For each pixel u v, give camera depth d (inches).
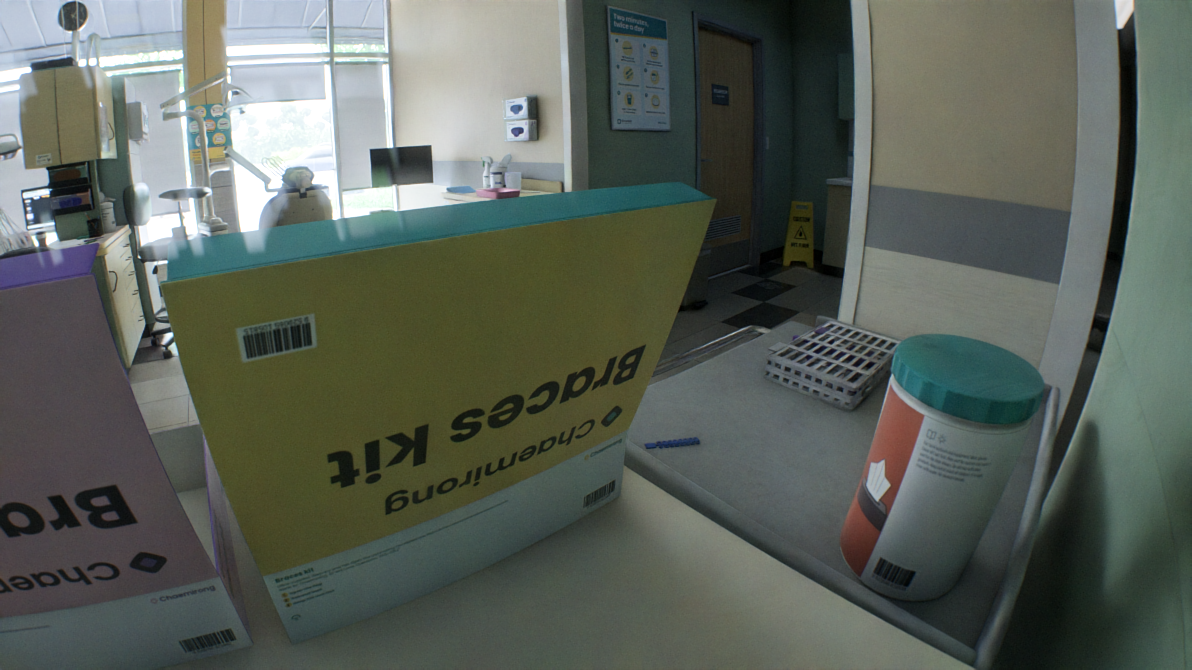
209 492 9.88
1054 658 5.95
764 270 160.35
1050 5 29.16
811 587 8.45
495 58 129.77
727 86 145.79
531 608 9.29
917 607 8.40
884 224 54.17
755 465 16.25
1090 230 29.78
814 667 6.47
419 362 6.94
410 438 7.68
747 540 12.17
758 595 8.65
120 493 5.69
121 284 96.42
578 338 8.79
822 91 155.34
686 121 132.52
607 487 12.44
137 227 113.72
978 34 38.08
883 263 54.98
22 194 109.81
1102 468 9.13
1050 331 34.77
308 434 6.48
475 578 10.25
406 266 6.02
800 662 6.69
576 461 11.48
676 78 127.64
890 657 6.02
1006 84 36.56
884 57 49.79
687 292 125.33
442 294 6.55
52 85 80.74
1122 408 8.94
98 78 88.64
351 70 189.22
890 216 53.25
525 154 125.22
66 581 5.63
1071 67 28.94
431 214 6.69
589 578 10.01
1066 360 32.84
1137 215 10.75
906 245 51.71
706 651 7.54
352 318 5.96
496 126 134.82
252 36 206.62
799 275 151.56
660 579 9.69
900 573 8.82
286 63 173.77
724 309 125.53
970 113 41.41
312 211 125.17
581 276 7.95
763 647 7.29
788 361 21.67
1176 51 5.83
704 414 20.26
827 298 126.85
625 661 7.67
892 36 48.05
